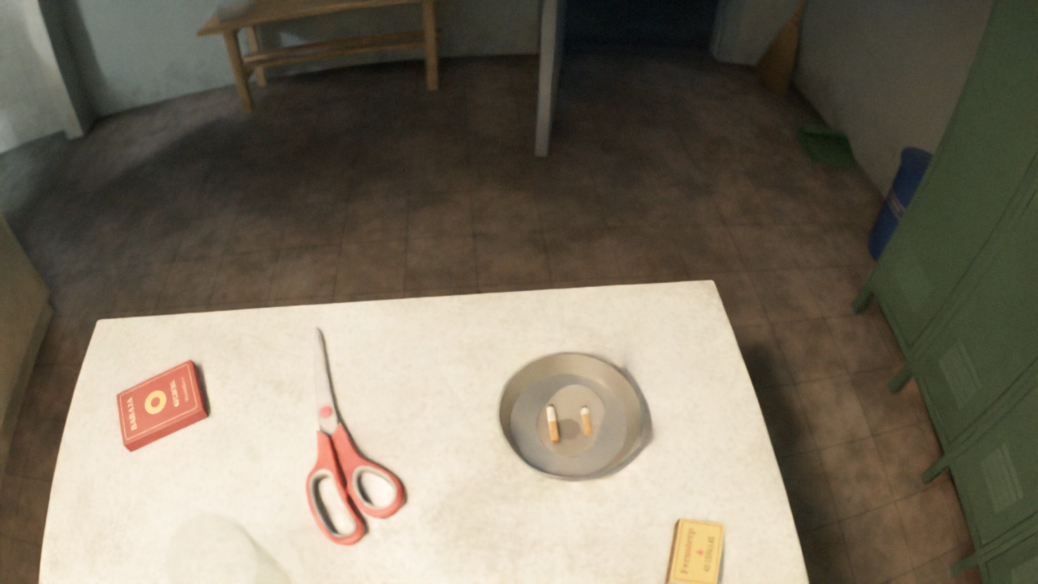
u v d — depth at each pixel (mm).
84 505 384
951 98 1394
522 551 399
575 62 2416
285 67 2340
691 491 430
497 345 520
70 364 1329
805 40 2267
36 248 1654
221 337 516
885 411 1300
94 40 1936
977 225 953
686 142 2031
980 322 964
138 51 2069
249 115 2147
